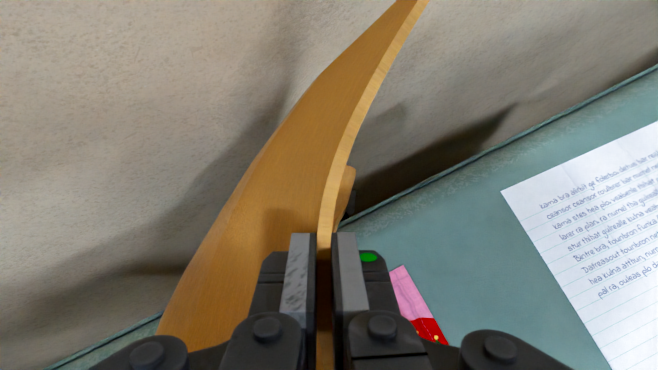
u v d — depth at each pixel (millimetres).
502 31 424
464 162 325
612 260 275
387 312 75
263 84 316
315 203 124
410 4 156
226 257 207
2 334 491
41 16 193
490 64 481
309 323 78
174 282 626
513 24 422
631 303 264
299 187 151
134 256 476
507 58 489
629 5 525
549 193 294
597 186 295
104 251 430
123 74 245
